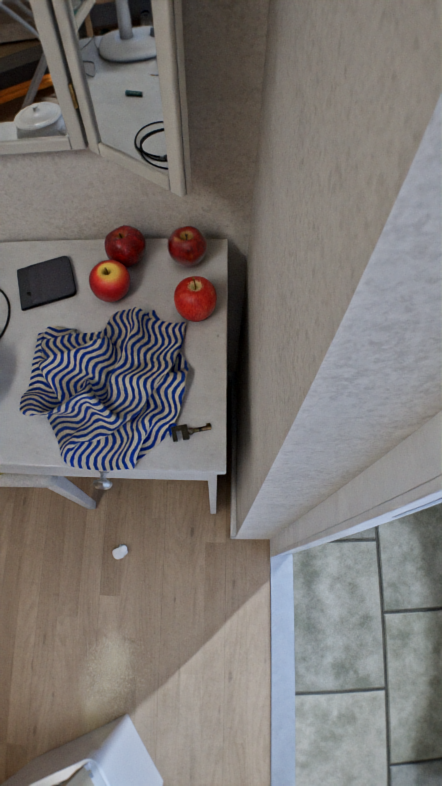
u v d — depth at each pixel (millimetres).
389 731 1104
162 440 706
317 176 257
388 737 1099
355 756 1075
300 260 319
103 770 755
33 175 750
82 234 896
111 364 758
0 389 742
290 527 977
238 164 734
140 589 1283
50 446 700
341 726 1113
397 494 393
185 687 1165
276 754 1080
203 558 1323
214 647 1213
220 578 1298
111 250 793
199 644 1217
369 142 162
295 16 311
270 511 785
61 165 732
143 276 843
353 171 185
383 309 199
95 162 729
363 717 1122
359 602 1263
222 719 1127
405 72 123
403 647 1203
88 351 737
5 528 1352
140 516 1377
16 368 759
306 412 322
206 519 1374
